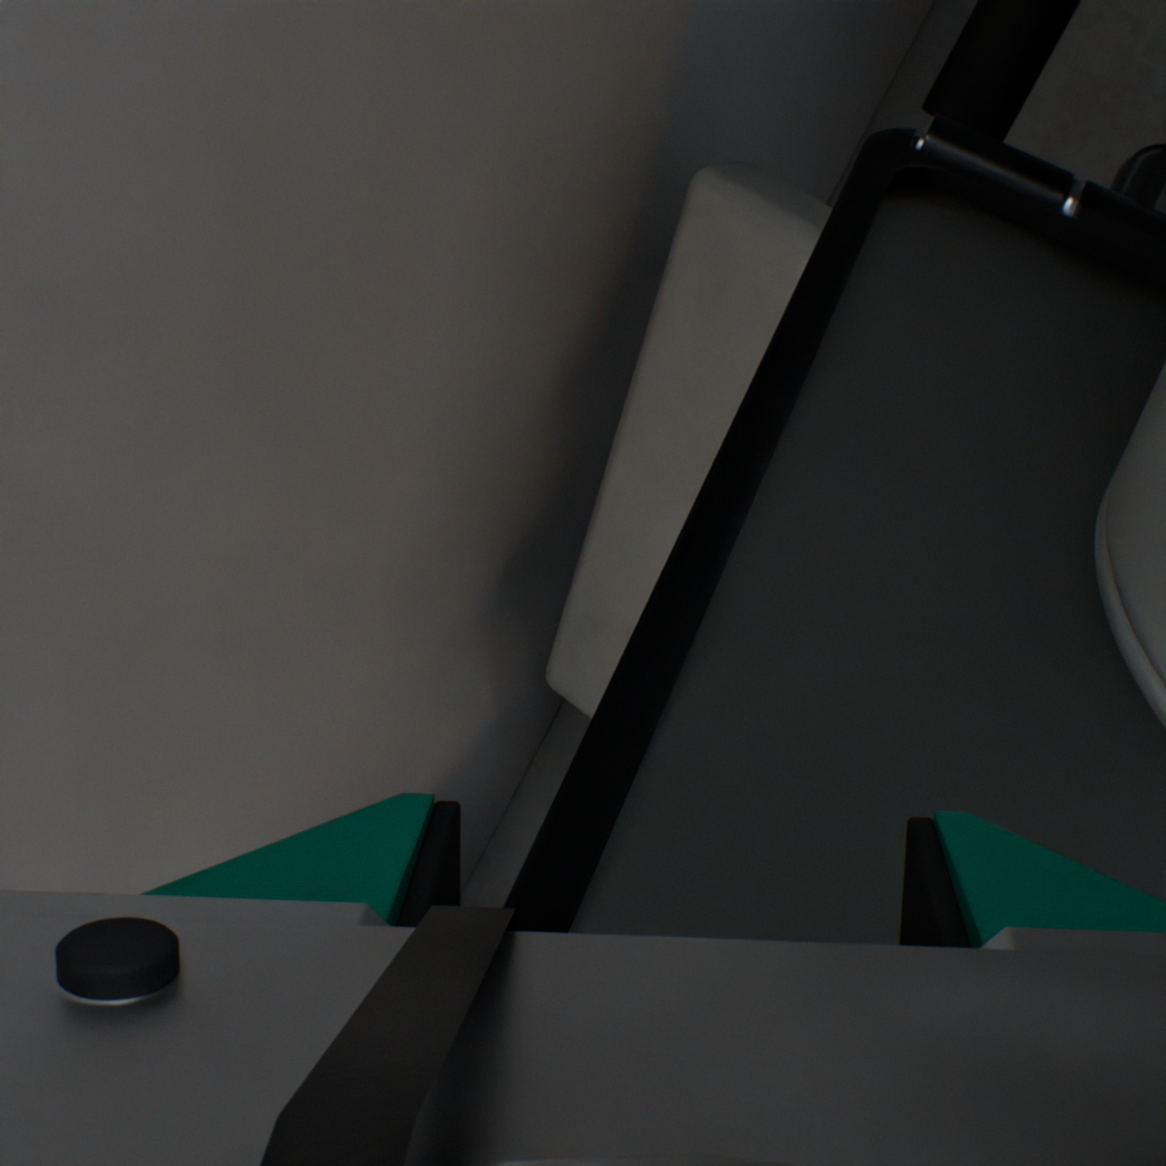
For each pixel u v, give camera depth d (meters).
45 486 0.435
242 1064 0.094
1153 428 0.210
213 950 0.105
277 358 0.464
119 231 0.414
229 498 0.476
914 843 0.152
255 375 0.462
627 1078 0.093
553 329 0.528
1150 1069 0.095
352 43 0.431
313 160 0.440
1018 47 0.472
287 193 0.440
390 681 0.558
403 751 0.580
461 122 0.466
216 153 0.421
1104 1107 0.092
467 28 0.452
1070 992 0.102
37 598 0.450
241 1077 0.093
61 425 0.429
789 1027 0.098
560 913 0.148
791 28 0.532
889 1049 0.096
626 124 0.506
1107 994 0.102
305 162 0.439
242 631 0.504
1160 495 0.203
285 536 0.497
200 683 0.503
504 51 0.464
